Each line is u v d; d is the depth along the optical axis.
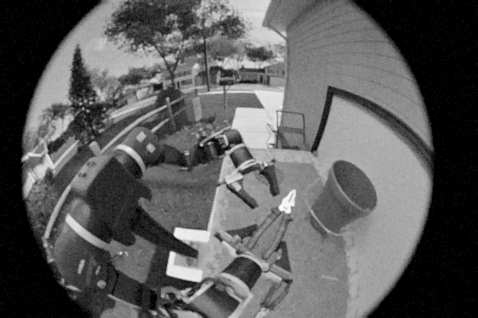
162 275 0.732
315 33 0.522
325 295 0.148
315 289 0.193
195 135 2.847
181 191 1.568
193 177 1.764
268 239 0.414
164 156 0.326
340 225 0.275
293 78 1.568
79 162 2.555
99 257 0.067
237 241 0.184
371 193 0.223
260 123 3.343
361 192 0.287
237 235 0.208
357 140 0.366
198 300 0.069
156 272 0.743
